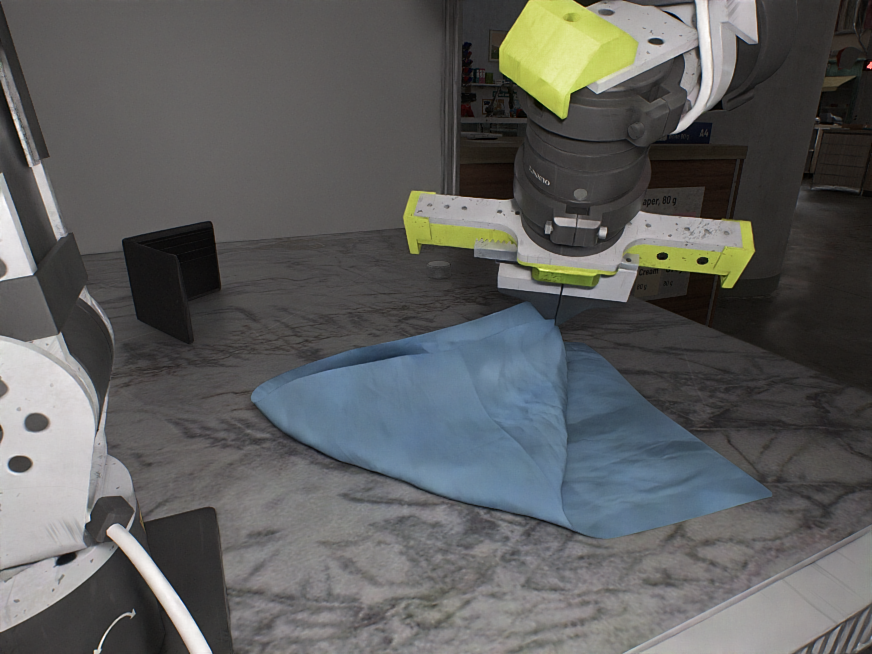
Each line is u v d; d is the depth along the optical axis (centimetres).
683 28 21.0
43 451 15.1
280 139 95.0
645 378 47.7
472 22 1232.2
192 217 93.2
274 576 26.8
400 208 108.7
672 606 25.2
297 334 56.5
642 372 48.8
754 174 289.5
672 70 20.9
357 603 25.3
